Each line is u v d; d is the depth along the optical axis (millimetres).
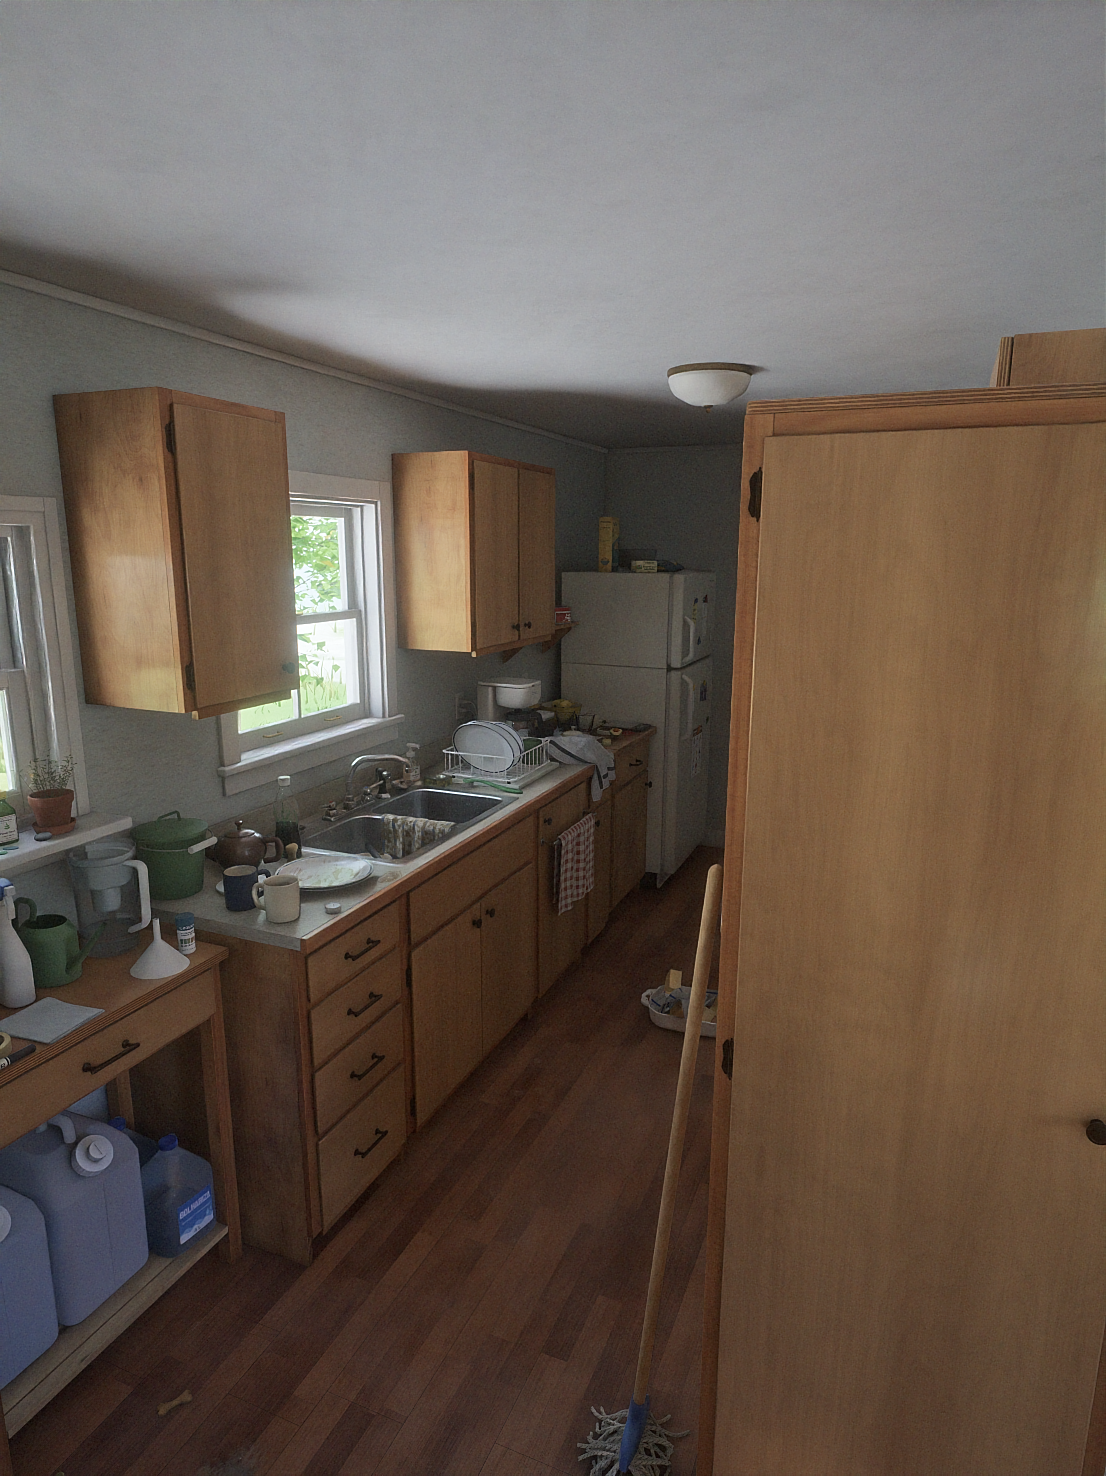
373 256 1835
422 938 2659
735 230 1674
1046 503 1093
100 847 2170
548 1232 2429
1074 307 2191
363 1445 1851
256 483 2239
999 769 1171
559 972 3694
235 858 2475
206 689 2145
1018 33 1031
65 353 2096
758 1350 1483
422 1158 2721
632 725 4541
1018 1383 1322
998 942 1213
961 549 1138
